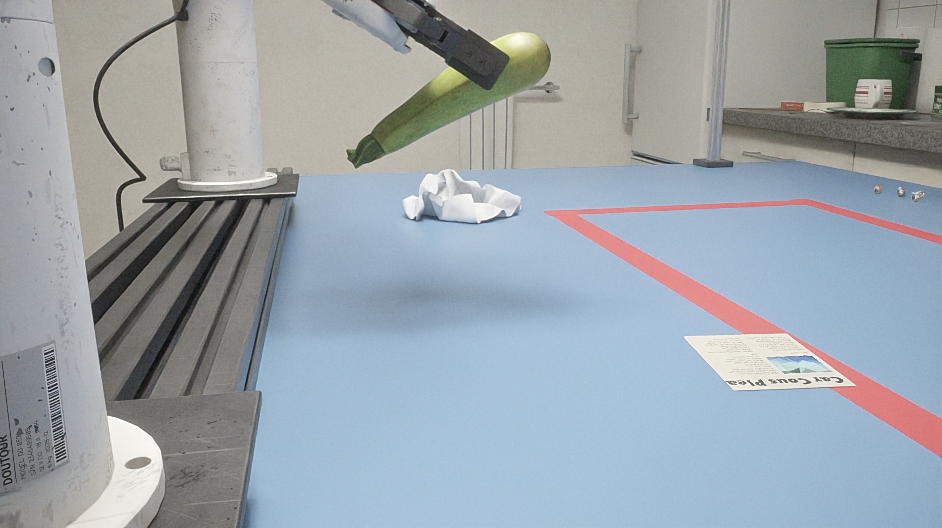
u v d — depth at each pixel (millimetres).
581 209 1018
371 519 312
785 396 428
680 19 2318
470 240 834
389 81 2583
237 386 357
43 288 200
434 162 2682
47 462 205
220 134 891
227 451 277
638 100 2680
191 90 883
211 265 667
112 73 2415
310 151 2594
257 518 313
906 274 684
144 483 236
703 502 322
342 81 2555
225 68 876
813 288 642
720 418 401
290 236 860
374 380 455
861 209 1013
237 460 270
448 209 934
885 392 430
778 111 1994
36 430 200
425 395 434
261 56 2487
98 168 2481
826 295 621
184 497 246
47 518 206
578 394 434
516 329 545
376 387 445
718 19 1420
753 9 2162
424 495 330
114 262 583
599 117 2751
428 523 309
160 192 895
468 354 497
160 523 231
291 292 640
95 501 225
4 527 196
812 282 660
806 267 711
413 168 2674
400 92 2599
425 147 2663
